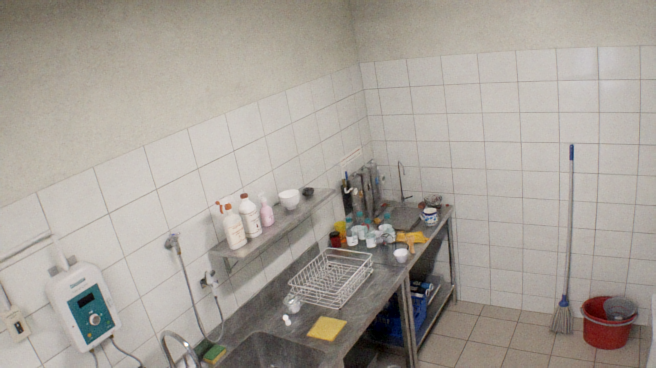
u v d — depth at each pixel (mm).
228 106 2257
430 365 2994
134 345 1834
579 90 2566
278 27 2542
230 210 2099
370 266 2724
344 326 2238
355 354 2790
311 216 2893
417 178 3414
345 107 3176
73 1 1539
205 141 2144
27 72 1419
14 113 1392
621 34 2312
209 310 2199
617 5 2265
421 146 3298
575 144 2696
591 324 2740
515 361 2850
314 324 2279
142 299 1871
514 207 3077
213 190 2201
